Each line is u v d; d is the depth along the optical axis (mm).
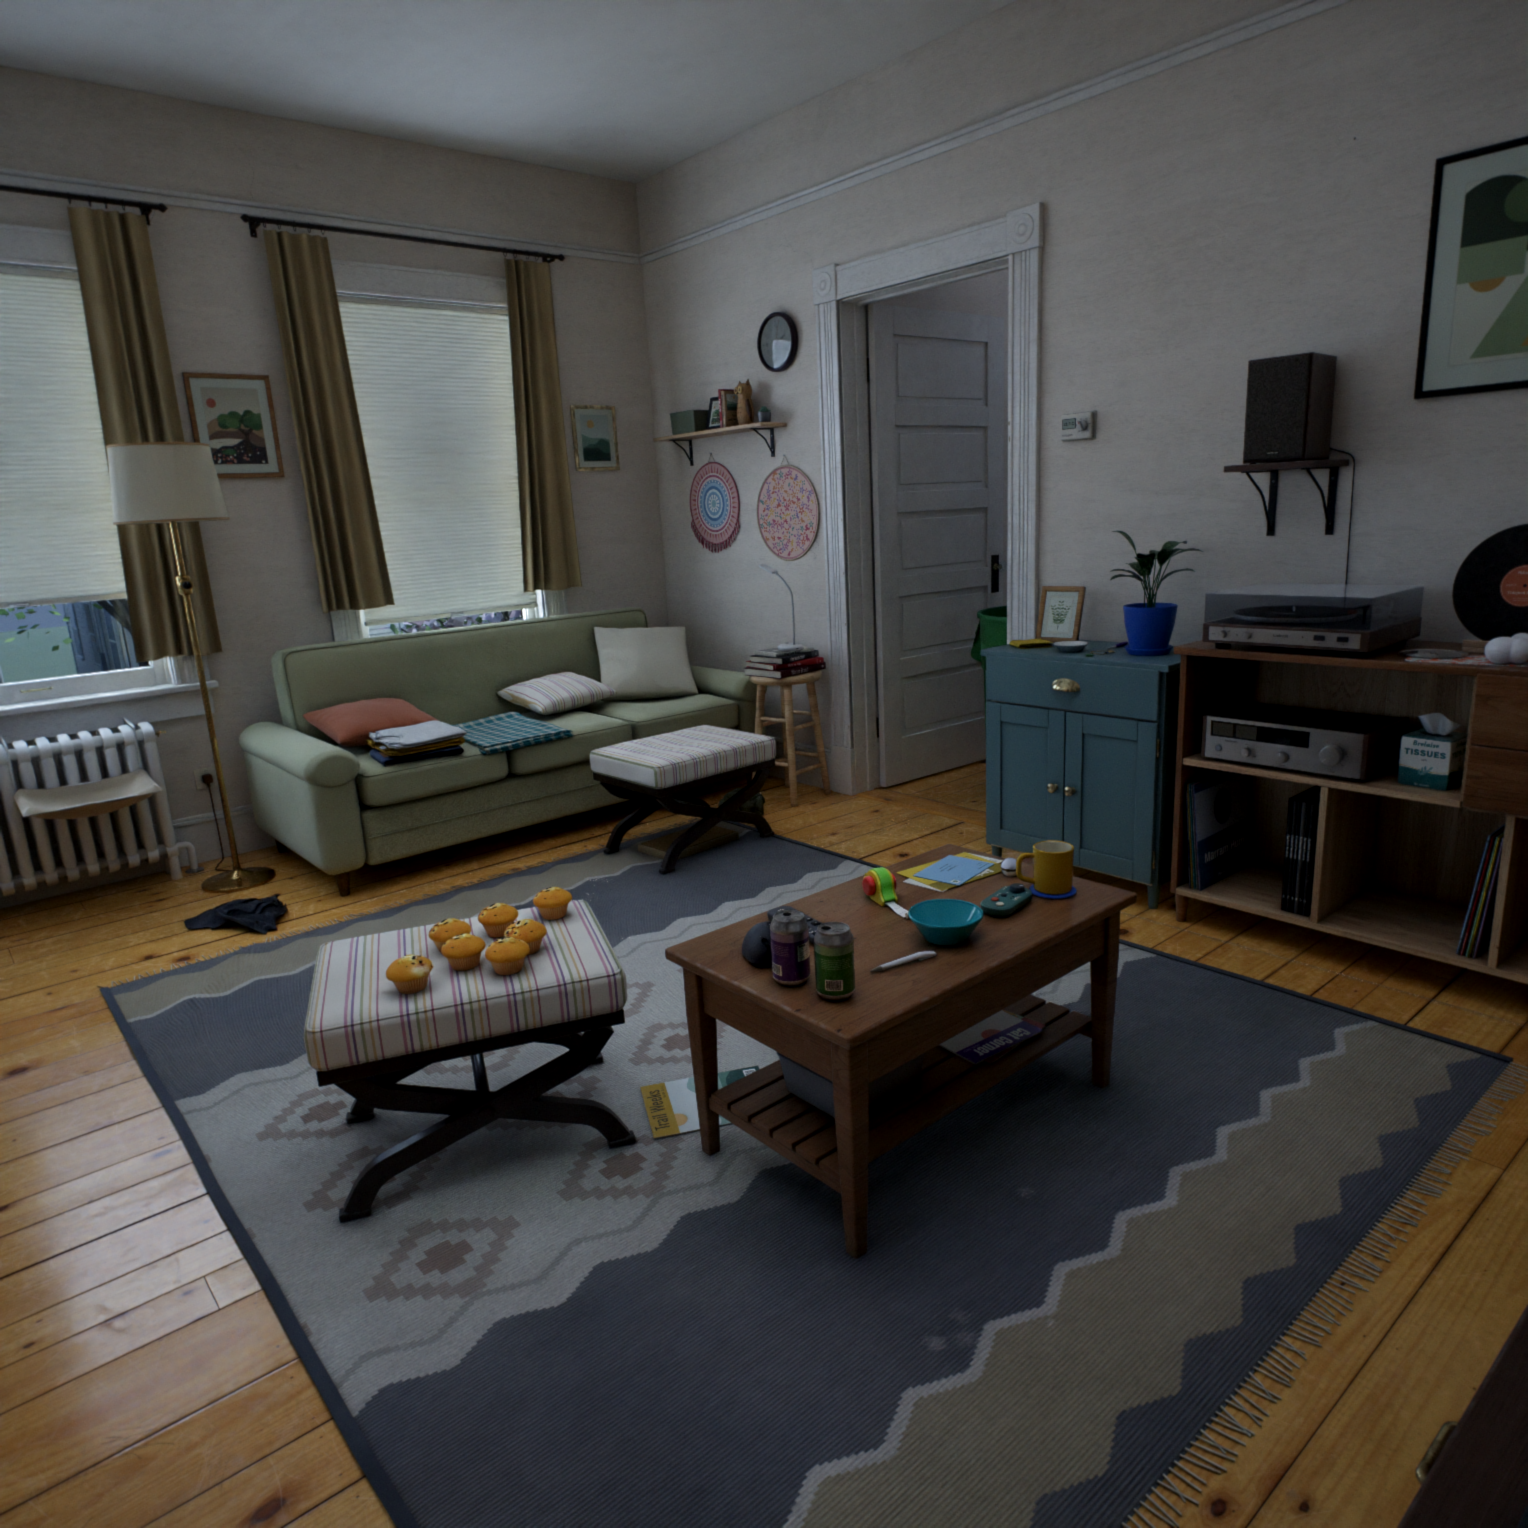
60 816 3459
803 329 4299
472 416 4608
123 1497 1404
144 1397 1566
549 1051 2513
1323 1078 2229
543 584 4833
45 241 3524
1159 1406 1454
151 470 3384
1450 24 2493
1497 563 2535
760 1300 1686
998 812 3526
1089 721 3186
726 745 3837
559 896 2235
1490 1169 1919
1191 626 3280
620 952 3064
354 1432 1479
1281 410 2750
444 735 3762
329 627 4336
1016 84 3370
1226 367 3044
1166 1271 1703
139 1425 1517
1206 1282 1675
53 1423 1528
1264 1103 2150
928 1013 1795
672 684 4674
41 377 3595
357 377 4271
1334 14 2668
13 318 3522
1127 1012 2556
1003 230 3489
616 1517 1334
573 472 4957
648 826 4304
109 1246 1907
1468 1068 2238
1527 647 2323
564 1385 1541
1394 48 2586
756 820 4006
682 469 5098
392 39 3359
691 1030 2016
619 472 5119
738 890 3512
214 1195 2028
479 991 1927
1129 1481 1347
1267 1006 2547
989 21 3398
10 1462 1467
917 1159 2026
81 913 3636
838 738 4596
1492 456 2598
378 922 3394
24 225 3496
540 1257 1812
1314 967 2750
